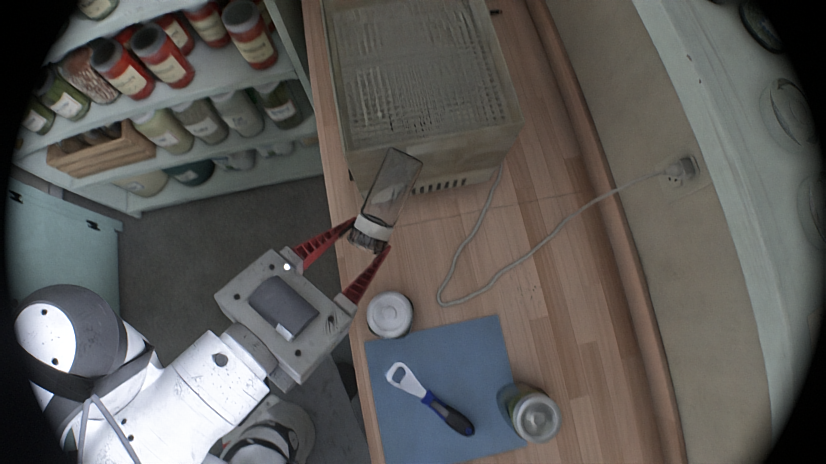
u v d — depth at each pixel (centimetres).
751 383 43.7
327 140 77.5
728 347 47.9
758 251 23.8
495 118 61.3
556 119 79.5
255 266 38.1
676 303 58.5
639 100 58.1
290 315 34.9
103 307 24.6
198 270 158.4
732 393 47.6
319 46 82.8
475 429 65.1
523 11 86.1
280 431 67.4
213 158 143.3
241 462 56.0
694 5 29.2
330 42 58.5
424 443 64.4
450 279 71.4
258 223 163.6
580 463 64.1
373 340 68.5
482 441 64.6
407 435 64.7
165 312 154.0
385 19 64.4
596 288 71.4
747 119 26.6
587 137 74.0
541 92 80.9
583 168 77.0
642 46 54.1
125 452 25.3
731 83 27.3
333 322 37.5
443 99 56.4
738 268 44.6
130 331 28.9
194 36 97.6
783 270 23.8
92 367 21.8
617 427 65.5
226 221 163.5
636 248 67.4
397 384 65.4
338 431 80.0
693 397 56.6
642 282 65.7
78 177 121.6
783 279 23.7
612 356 68.5
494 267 72.0
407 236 73.1
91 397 21.2
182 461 27.7
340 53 58.1
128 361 26.2
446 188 73.2
